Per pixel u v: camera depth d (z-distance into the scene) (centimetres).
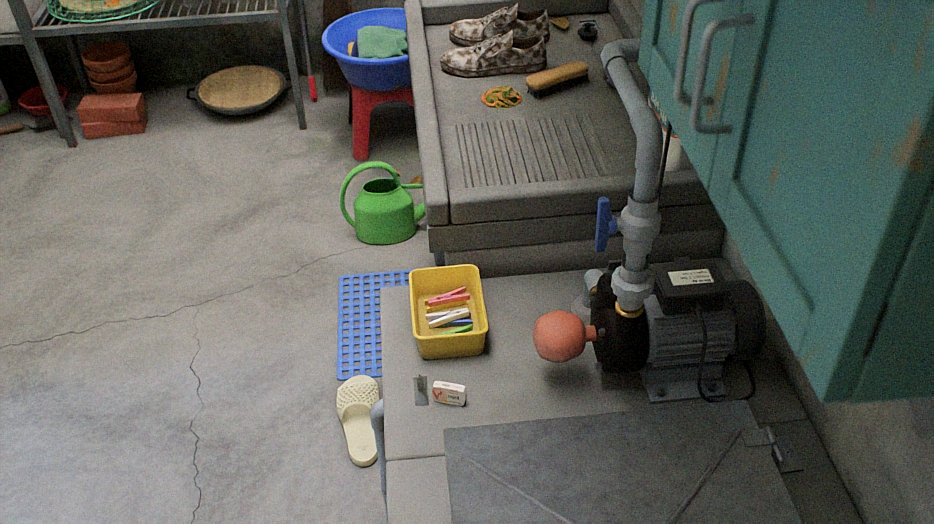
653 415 129.9
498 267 160.4
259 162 306.1
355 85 292.5
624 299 120.8
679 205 155.7
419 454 128.8
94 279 260.1
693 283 127.4
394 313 152.2
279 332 240.2
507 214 152.6
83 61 323.8
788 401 134.2
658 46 92.1
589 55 201.0
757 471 121.7
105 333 242.1
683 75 73.5
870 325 55.2
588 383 138.3
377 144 312.7
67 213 286.3
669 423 128.6
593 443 126.3
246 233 275.0
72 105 341.6
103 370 231.3
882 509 112.9
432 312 151.6
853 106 53.4
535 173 164.2
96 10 291.9
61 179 301.9
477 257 158.3
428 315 147.7
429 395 137.5
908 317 54.8
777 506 117.2
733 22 65.5
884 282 52.8
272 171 301.5
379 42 295.0
